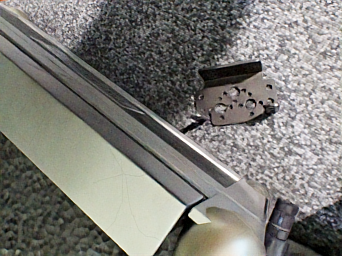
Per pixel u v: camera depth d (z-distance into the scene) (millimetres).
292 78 205
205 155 195
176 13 238
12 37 141
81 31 265
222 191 119
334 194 190
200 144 221
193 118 204
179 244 75
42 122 92
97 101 128
